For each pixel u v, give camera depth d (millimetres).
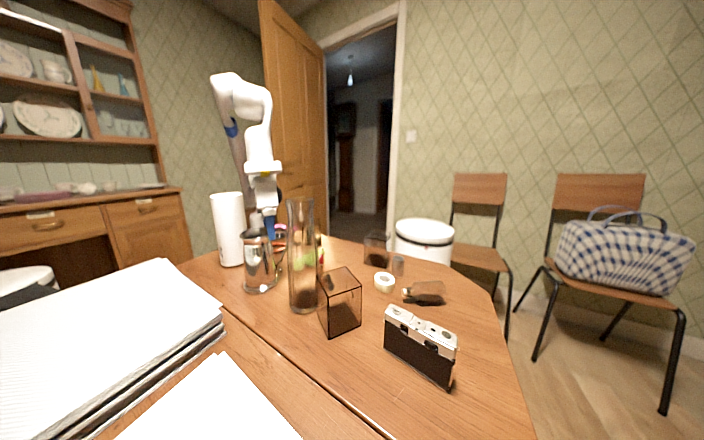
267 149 478
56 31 1151
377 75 3795
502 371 287
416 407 248
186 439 201
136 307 363
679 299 1134
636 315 1238
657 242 862
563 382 1047
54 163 1290
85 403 220
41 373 250
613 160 1167
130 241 1376
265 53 1430
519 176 1418
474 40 1407
